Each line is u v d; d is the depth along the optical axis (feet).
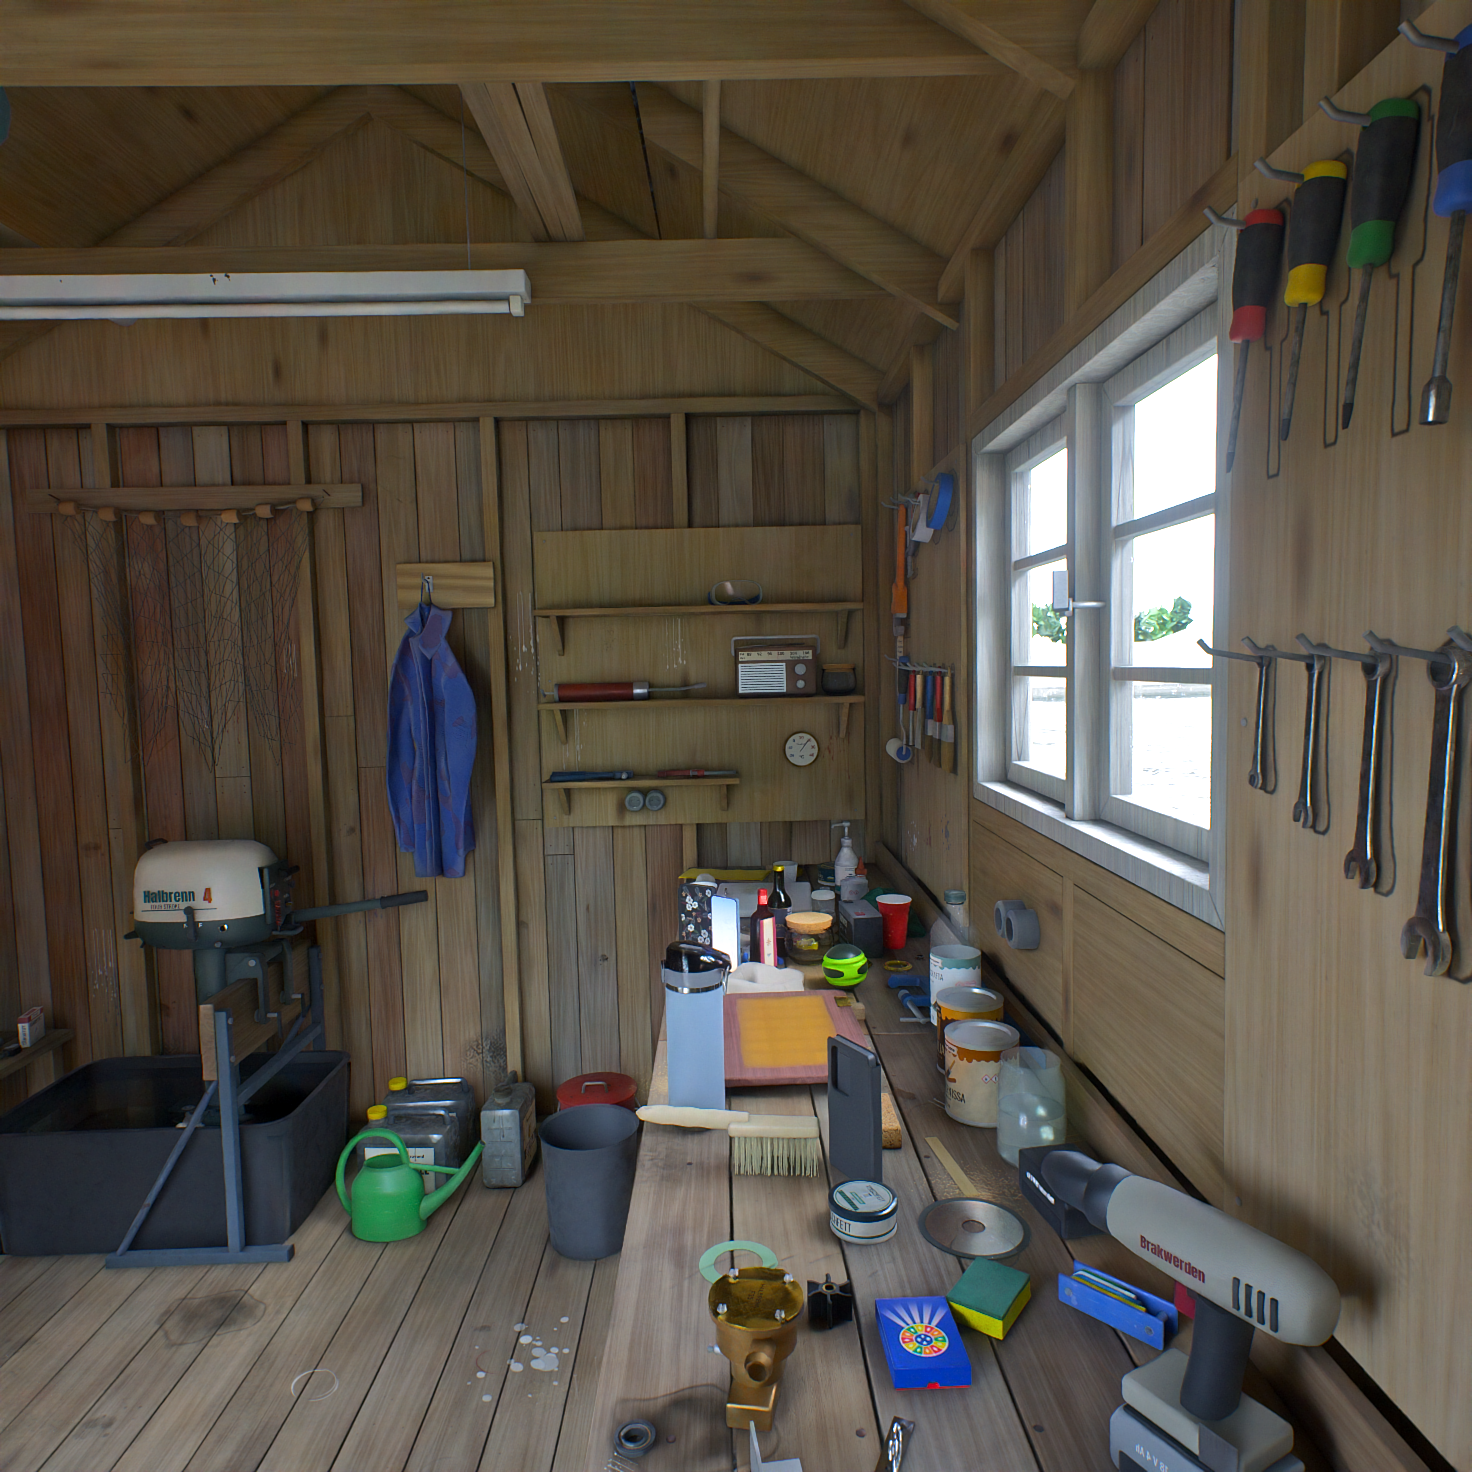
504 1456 6.422
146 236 9.822
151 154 9.199
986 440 5.994
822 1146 4.444
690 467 10.365
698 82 6.731
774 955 6.830
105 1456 6.533
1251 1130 3.033
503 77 4.591
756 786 10.421
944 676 7.062
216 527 10.338
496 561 10.252
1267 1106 2.938
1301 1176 2.775
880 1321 3.150
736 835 10.666
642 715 10.348
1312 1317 2.227
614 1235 8.515
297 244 10.170
